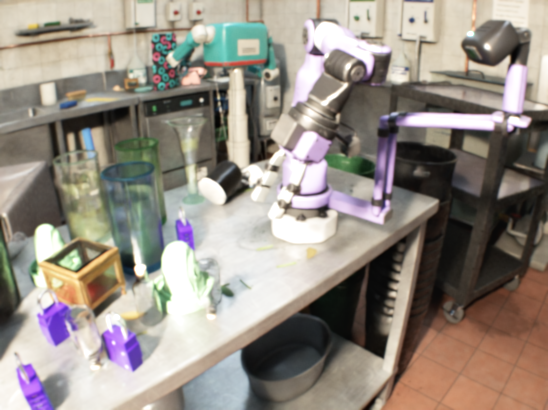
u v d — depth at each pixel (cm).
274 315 66.3
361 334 181.8
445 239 225.5
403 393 148.0
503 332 177.3
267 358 141.0
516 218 274.3
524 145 259.7
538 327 178.1
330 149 318.6
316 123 49.3
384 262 134.4
